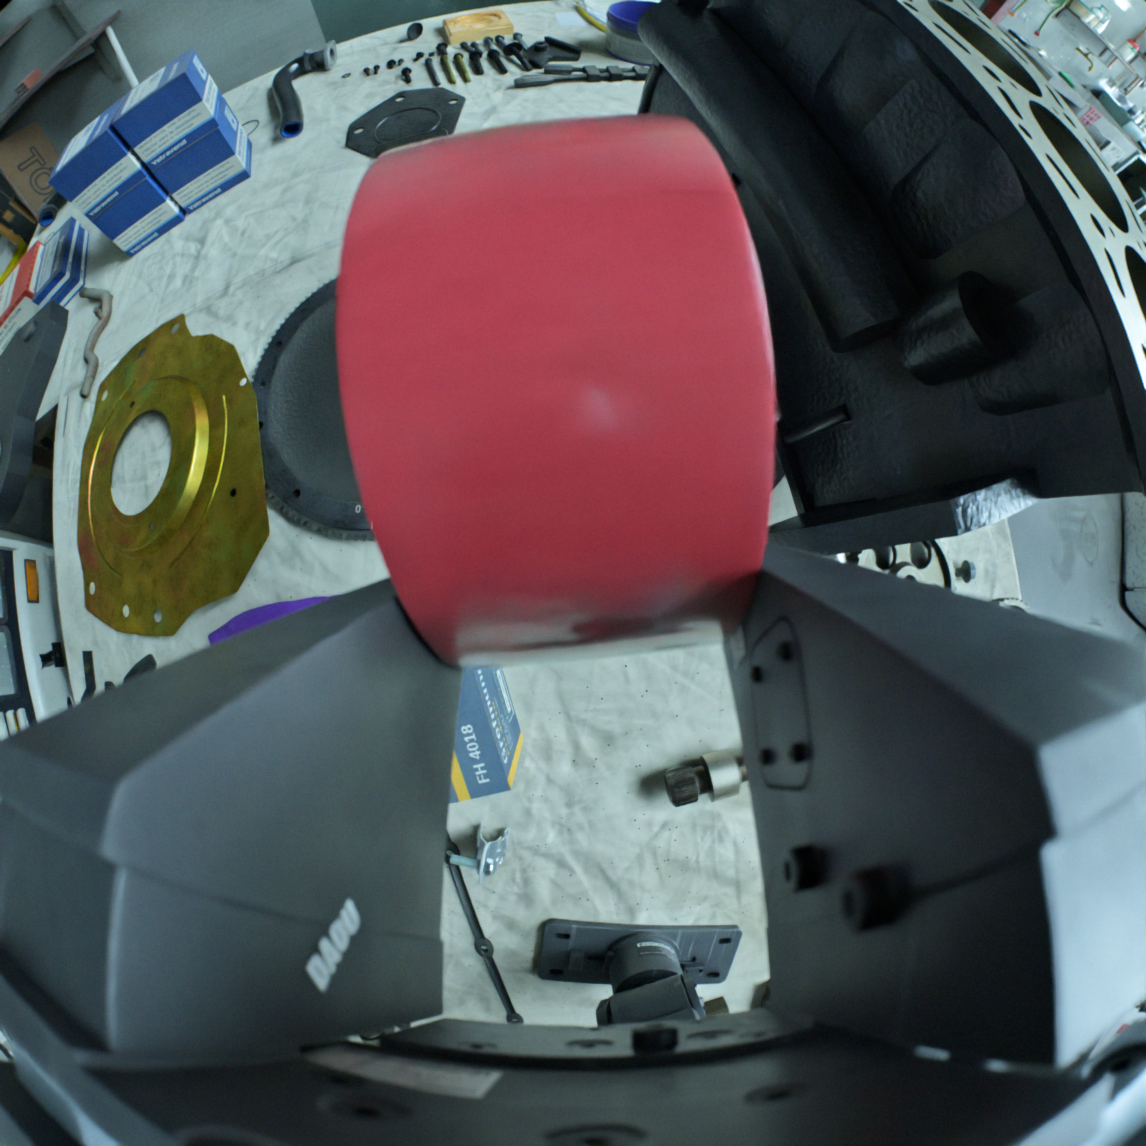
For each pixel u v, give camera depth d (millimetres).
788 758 57
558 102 442
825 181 189
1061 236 95
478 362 53
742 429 56
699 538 65
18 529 1120
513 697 413
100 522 382
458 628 76
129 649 397
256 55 736
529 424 56
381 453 57
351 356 52
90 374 387
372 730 60
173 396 382
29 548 681
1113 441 121
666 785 400
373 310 51
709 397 55
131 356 399
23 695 601
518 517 62
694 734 417
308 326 401
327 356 398
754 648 76
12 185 380
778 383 334
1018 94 79
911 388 231
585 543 64
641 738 415
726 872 413
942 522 184
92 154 211
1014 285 141
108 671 394
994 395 182
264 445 392
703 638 87
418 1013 54
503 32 441
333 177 426
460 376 54
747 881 414
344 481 398
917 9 74
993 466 204
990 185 117
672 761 416
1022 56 79
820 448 314
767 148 197
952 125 115
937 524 187
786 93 183
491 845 370
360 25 810
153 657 396
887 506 227
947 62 83
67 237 347
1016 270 135
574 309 51
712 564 68
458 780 288
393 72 438
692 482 60
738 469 59
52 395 399
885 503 242
